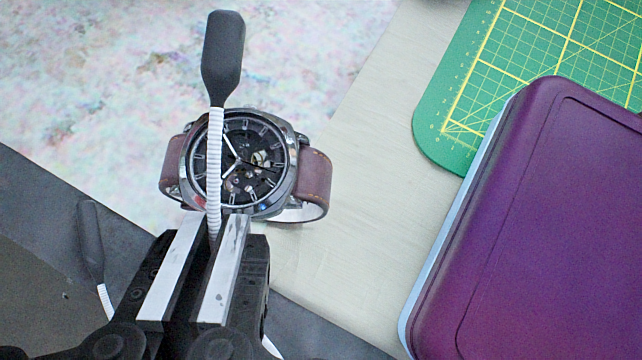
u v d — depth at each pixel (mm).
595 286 135
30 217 185
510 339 129
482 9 239
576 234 141
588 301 134
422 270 175
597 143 152
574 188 146
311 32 228
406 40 231
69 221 186
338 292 183
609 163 150
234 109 131
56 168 193
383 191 200
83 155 196
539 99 158
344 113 213
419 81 223
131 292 79
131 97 208
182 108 207
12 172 192
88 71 211
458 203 177
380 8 237
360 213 195
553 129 153
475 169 172
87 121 202
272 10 232
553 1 245
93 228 177
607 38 238
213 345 64
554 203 144
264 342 125
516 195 143
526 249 138
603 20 243
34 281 874
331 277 185
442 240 162
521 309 132
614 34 240
